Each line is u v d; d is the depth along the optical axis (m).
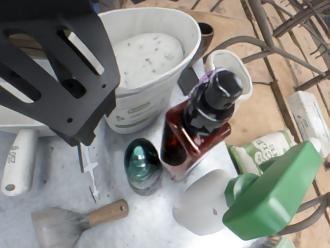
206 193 0.124
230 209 0.086
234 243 0.281
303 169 0.099
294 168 0.092
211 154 0.288
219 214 0.116
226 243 0.267
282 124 1.496
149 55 0.093
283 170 0.089
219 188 0.119
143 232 0.133
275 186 0.080
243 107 1.112
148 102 0.117
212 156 0.289
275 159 0.132
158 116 0.190
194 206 0.124
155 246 0.145
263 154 0.881
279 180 0.083
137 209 0.135
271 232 0.080
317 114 1.645
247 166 0.838
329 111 2.517
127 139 0.130
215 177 0.151
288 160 0.099
